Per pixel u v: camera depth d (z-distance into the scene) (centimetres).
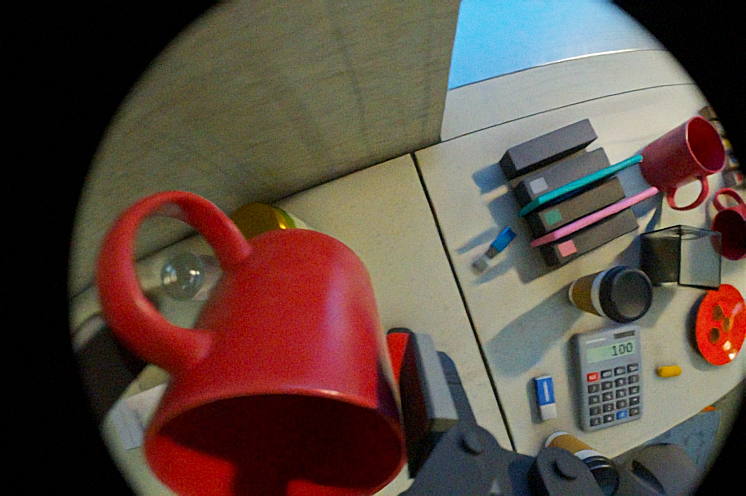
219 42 16.1
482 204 42.0
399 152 41.5
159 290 42.1
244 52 17.7
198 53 16.1
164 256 42.1
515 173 39.1
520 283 41.9
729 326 41.1
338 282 11.6
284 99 23.8
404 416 8.6
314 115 27.4
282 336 8.1
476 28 42.1
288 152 32.0
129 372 7.3
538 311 41.9
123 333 6.3
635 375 40.0
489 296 41.9
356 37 20.1
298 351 7.8
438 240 42.0
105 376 6.3
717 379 41.7
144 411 33.7
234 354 7.3
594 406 40.4
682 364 41.8
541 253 41.7
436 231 42.0
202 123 22.5
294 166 35.3
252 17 15.3
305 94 24.2
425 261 42.0
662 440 57.3
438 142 42.4
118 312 6.2
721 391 41.7
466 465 5.3
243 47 17.3
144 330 6.4
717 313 41.1
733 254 39.5
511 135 42.0
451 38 23.1
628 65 42.0
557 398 41.8
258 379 6.7
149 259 42.1
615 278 31.1
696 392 41.8
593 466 31.1
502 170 42.0
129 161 22.3
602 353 40.0
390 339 37.7
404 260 42.0
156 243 40.0
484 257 41.9
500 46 42.1
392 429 10.9
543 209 38.0
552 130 42.0
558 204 38.0
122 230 6.7
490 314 41.9
